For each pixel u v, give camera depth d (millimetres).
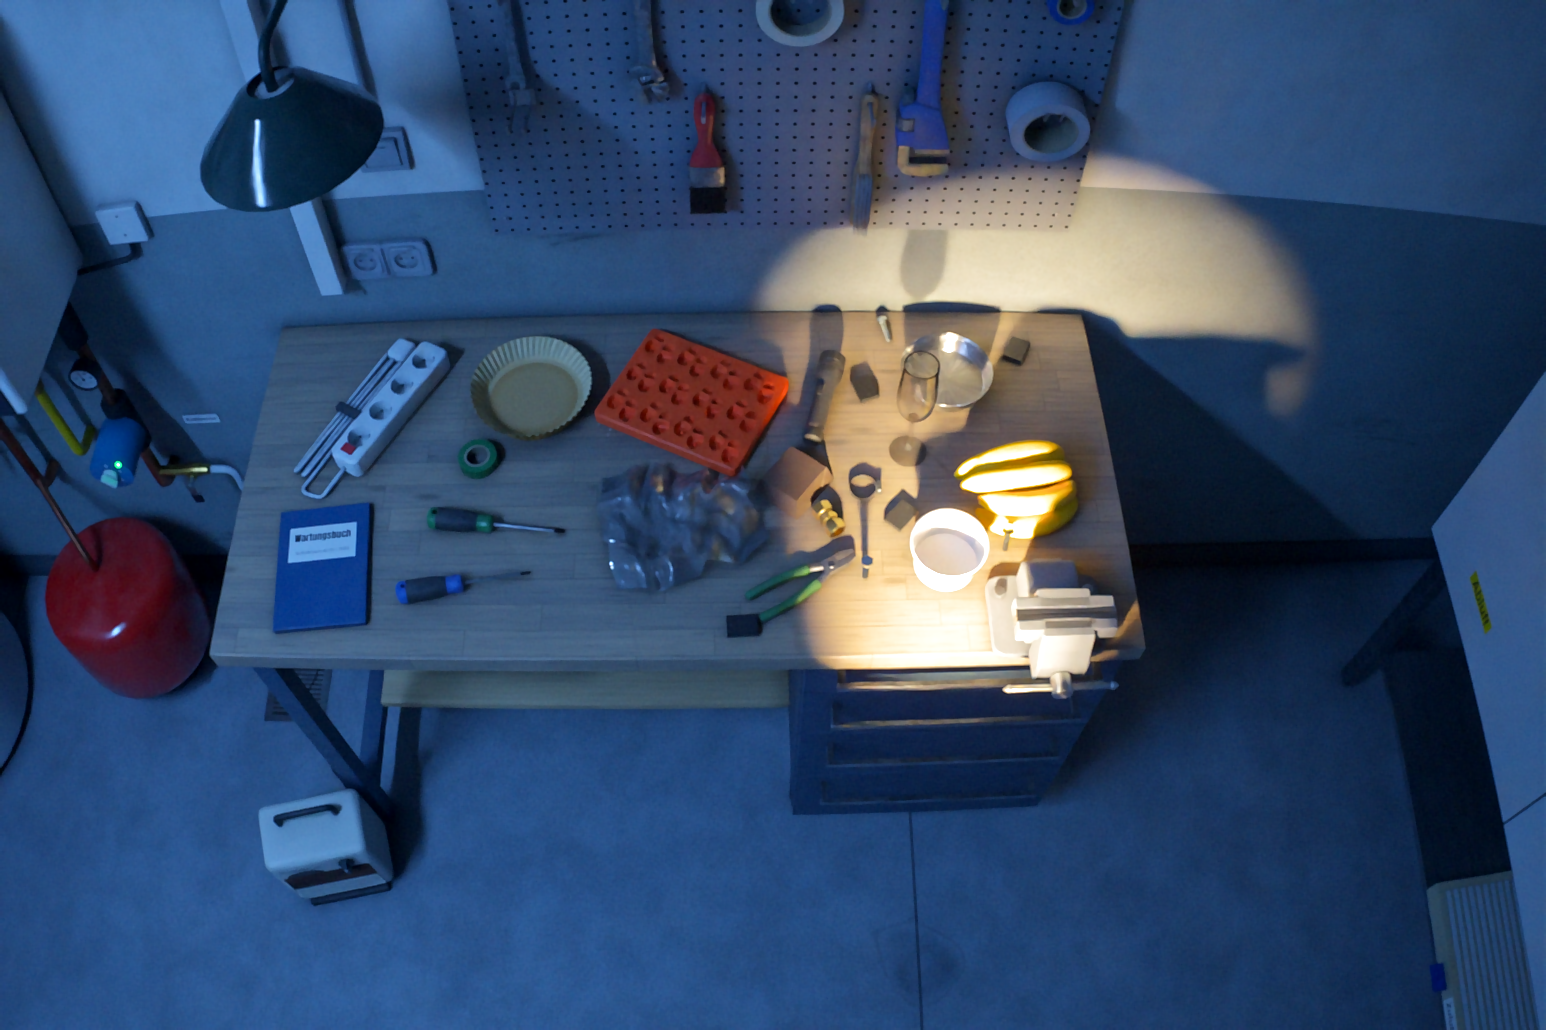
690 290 2091
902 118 1699
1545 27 1542
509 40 1586
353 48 1605
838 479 1960
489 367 2046
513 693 2544
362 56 1639
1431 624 2827
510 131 1661
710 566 1878
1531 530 1874
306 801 2337
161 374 2221
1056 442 2000
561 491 1946
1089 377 2071
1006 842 2566
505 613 1834
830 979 2414
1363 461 2552
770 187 1863
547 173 1824
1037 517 1884
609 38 1615
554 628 1822
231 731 2671
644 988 2400
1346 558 2906
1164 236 1983
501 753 2664
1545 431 1823
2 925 2385
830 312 2137
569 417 2017
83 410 2303
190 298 2046
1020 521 1883
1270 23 1597
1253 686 2749
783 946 2450
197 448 2432
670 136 1771
